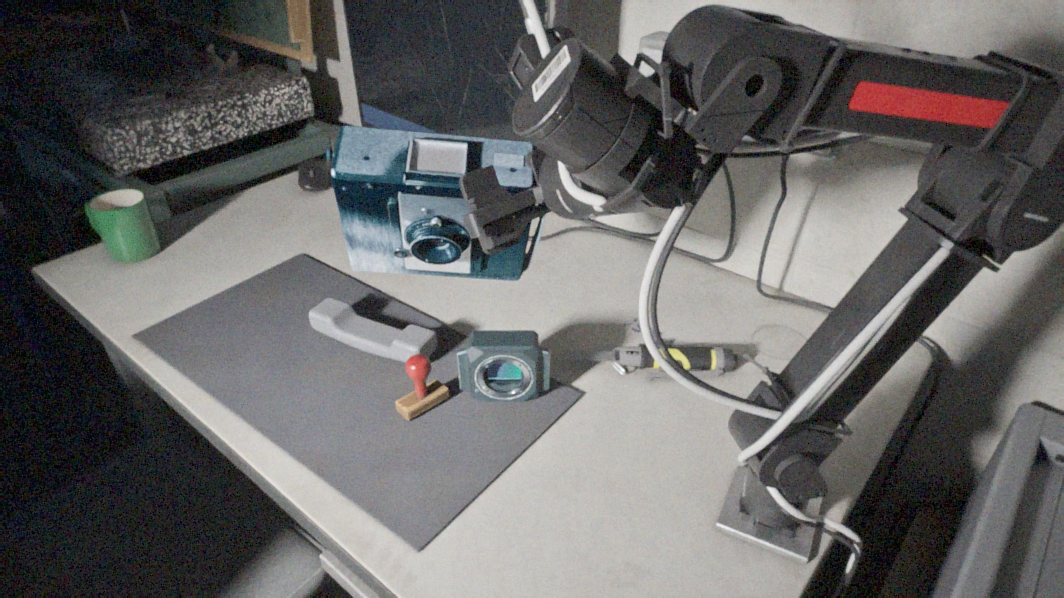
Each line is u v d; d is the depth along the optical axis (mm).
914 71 404
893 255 532
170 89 1341
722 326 944
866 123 417
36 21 1832
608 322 953
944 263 500
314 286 1022
